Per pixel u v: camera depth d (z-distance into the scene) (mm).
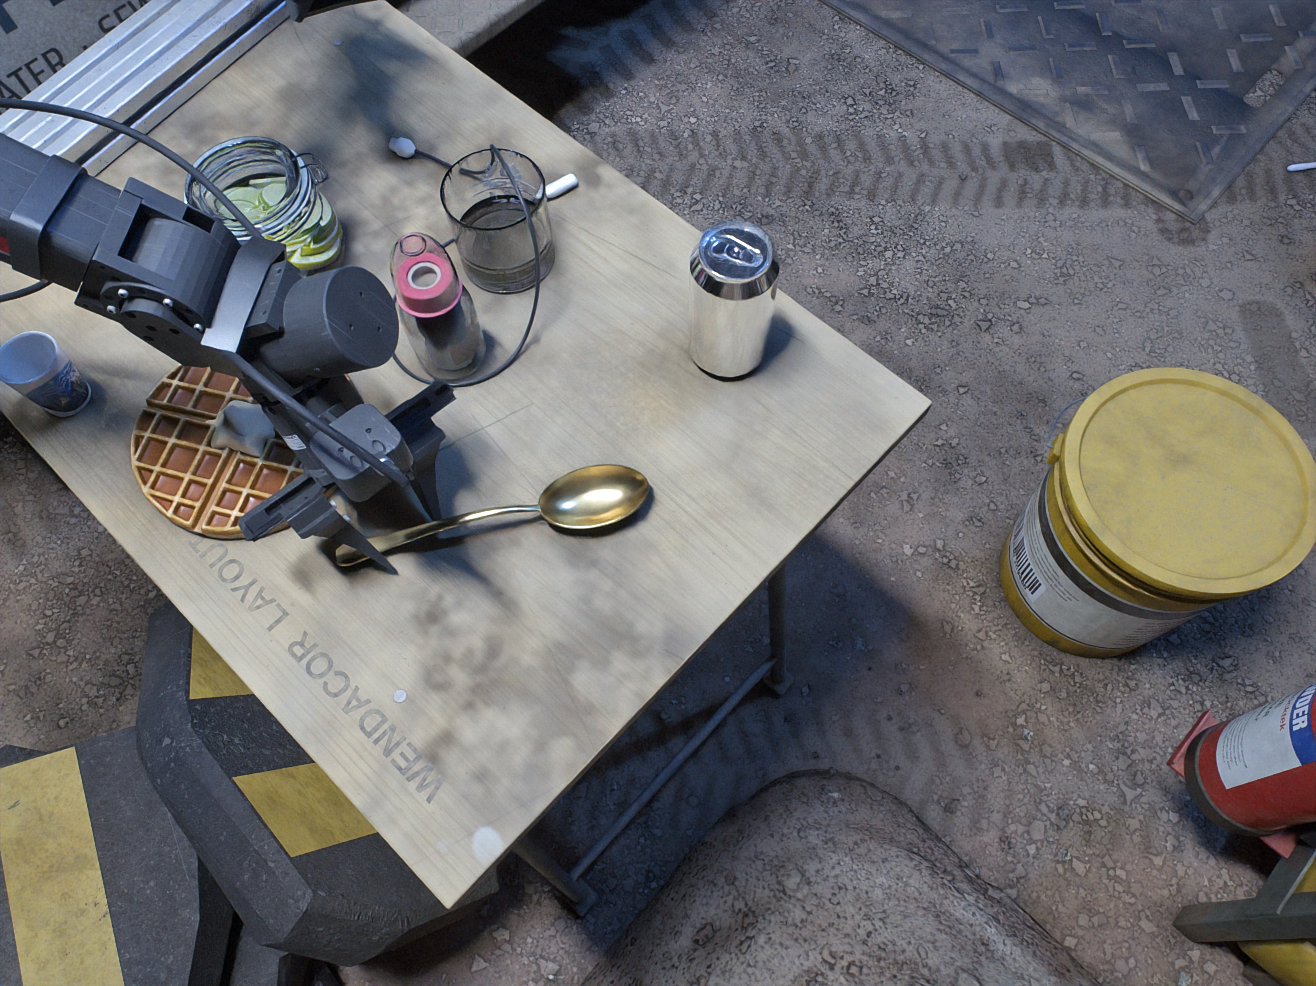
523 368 822
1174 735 1483
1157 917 1380
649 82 2048
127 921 1111
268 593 742
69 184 539
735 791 1457
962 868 1371
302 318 585
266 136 931
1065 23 2100
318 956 1059
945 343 1777
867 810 1382
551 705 705
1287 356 1757
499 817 674
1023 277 1835
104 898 1121
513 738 696
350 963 1081
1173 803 1443
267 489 765
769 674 1509
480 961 1366
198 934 1110
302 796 1072
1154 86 2020
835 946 1163
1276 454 1267
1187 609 1282
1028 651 1540
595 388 813
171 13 943
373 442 612
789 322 838
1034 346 1772
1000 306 1809
